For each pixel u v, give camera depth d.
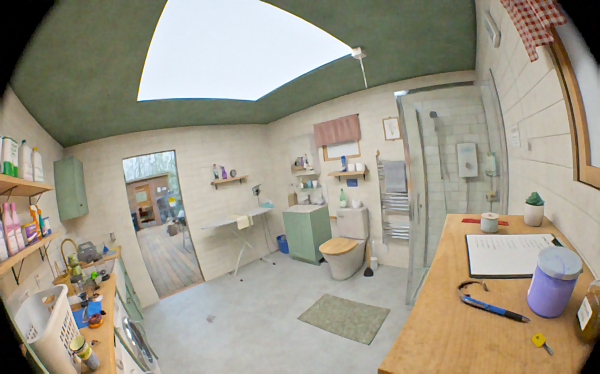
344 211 2.672
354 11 0.798
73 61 0.350
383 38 1.089
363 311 1.794
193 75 1.287
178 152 2.451
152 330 1.556
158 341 1.407
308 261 3.063
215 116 2.461
